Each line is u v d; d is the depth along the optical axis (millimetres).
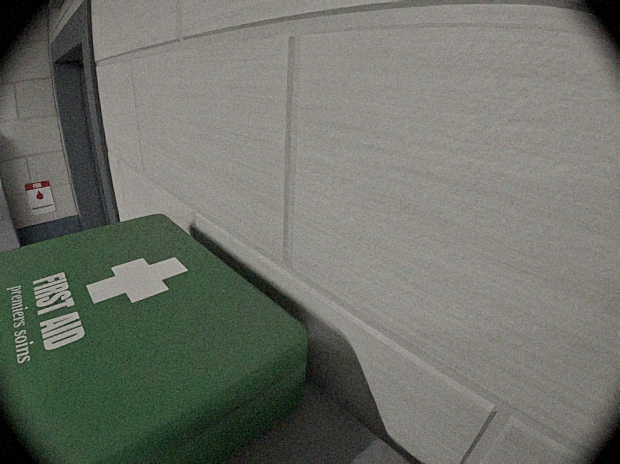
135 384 177
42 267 276
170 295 257
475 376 180
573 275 130
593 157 113
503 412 175
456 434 200
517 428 166
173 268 293
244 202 317
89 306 235
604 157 110
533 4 114
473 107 143
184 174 409
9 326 203
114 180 747
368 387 254
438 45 146
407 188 181
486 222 154
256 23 236
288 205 271
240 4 241
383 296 216
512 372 162
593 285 124
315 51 201
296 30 212
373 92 180
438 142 160
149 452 158
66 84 1284
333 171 219
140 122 491
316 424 251
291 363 226
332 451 231
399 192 185
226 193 339
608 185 112
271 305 255
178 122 382
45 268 275
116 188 751
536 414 156
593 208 118
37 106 1457
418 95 161
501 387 169
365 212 208
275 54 228
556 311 139
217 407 185
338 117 203
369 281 222
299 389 250
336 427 249
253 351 210
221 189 345
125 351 199
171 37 341
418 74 158
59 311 226
